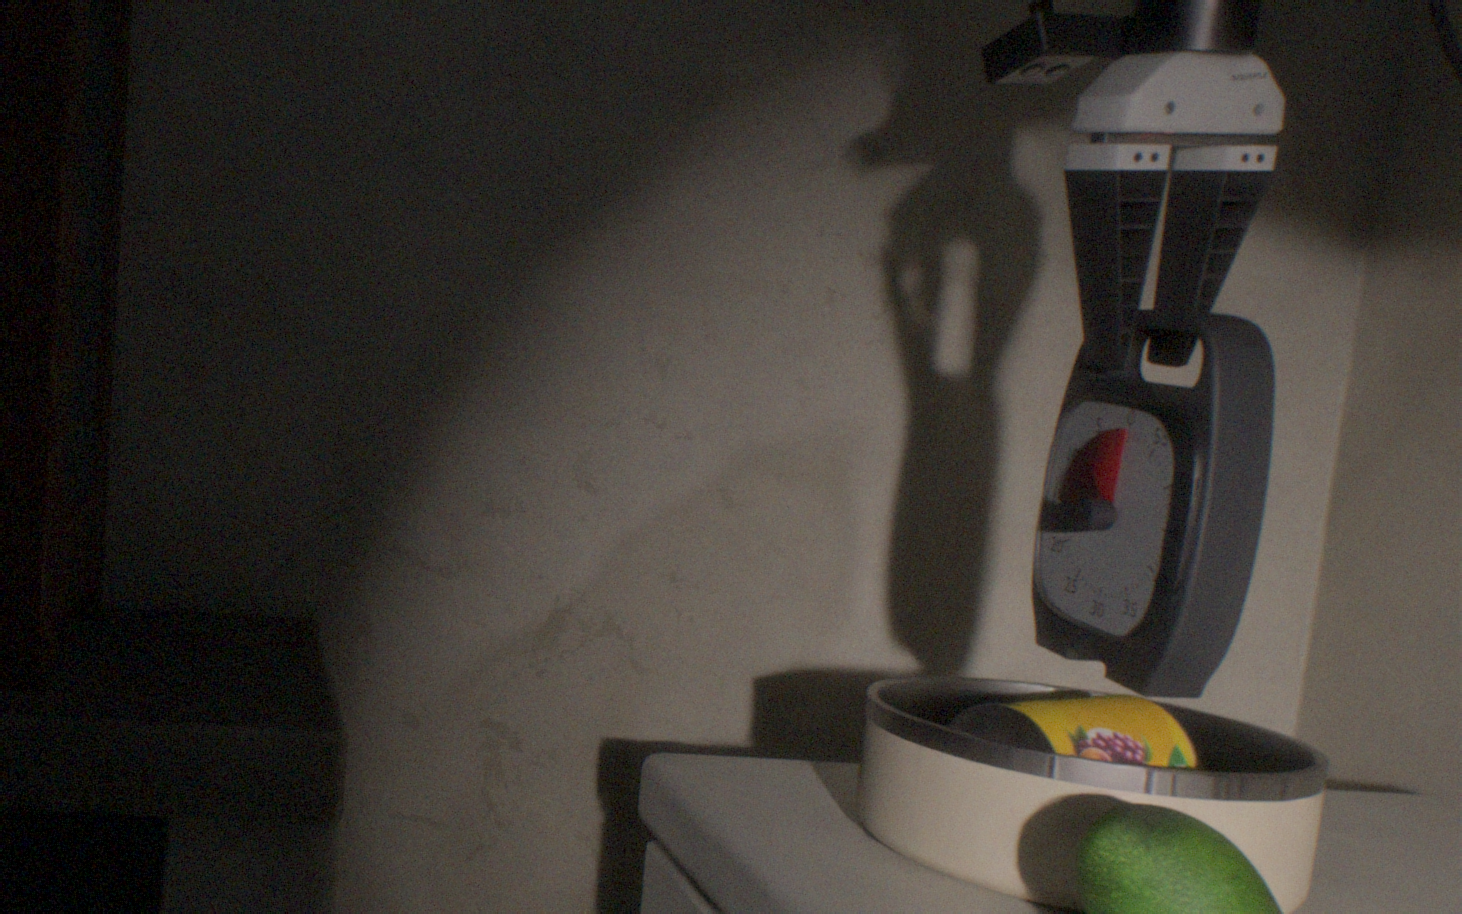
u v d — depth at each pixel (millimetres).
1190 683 668
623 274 1180
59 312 828
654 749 1227
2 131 810
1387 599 1157
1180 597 648
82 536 1013
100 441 1104
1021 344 1201
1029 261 1193
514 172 1167
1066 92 1179
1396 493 1155
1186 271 706
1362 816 894
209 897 835
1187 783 645
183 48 1145
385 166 1162
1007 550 1221
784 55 1165
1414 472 1138
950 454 1209
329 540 1195
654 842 947
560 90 1161
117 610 1166
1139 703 731
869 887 690
